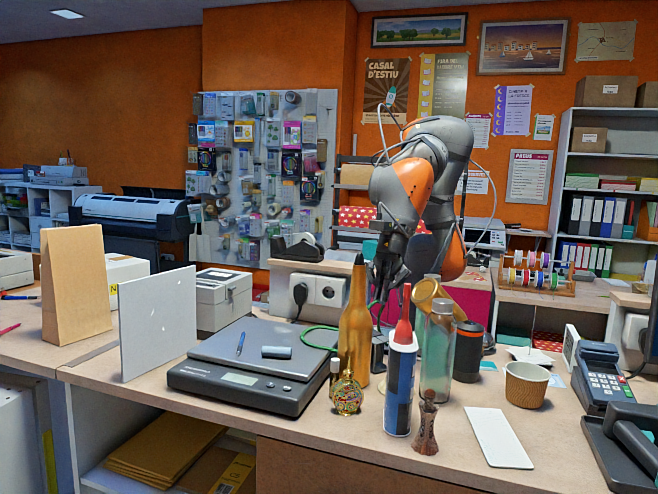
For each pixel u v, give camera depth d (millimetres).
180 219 4079
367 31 3990
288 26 3816
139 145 5002
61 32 4932
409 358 741
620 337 1059
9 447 981
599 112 3303
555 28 3496
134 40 4812
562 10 3468
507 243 3794
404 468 715
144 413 1228
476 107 3792
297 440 775
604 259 3352
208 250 4283
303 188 3853
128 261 1415
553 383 987
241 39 3977
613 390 862
